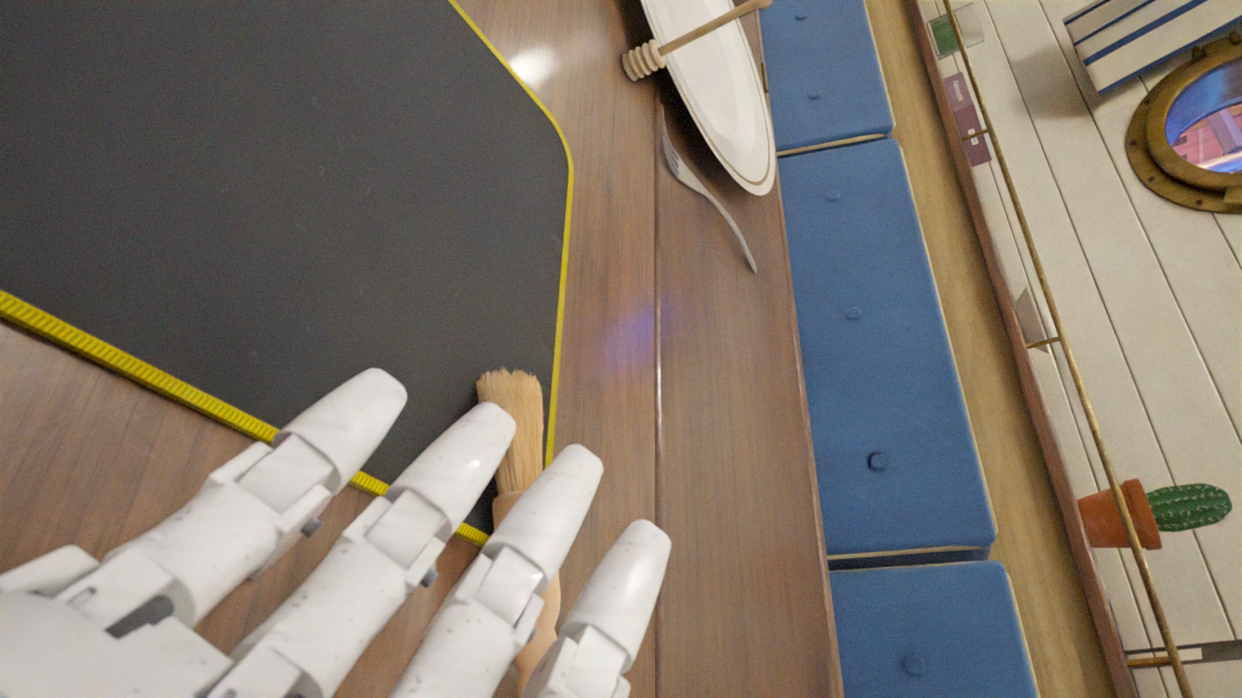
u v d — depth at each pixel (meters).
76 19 0.216
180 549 0.106
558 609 0.290
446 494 0.143
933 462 0.996
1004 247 1.484
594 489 0.167
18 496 0.175
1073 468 1.236
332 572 0.119
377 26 0.331
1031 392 1.053
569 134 0.466
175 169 0.229
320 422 0.137
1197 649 1.052
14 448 0.177
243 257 0.241
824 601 0.628
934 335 1.092
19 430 0.179
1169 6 1.410
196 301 0.223
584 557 0.356
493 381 0.307
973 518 0.947
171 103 0.234
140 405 0.204
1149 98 1.473
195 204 0.232
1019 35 1.720
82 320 0.195
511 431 0.163
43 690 0.065
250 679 0.098
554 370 0.374
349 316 0.271
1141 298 1.313
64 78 0.208
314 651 0.106
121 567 0.098
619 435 0.416
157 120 0.229
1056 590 0.940
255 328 0.237
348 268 0.277
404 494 0.141
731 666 0.453
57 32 0.210
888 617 0.912
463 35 0.389
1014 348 1.095
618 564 0.155
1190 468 1.159
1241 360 1.190
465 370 0.317
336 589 0.117
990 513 0.948
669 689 0.387
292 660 0.103
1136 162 1.428
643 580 0.154
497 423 0.161
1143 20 1.432
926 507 0.968
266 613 0.218
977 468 0.979
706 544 0.470
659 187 0.569
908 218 1.211
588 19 0.542
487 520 0.303
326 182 0.280
